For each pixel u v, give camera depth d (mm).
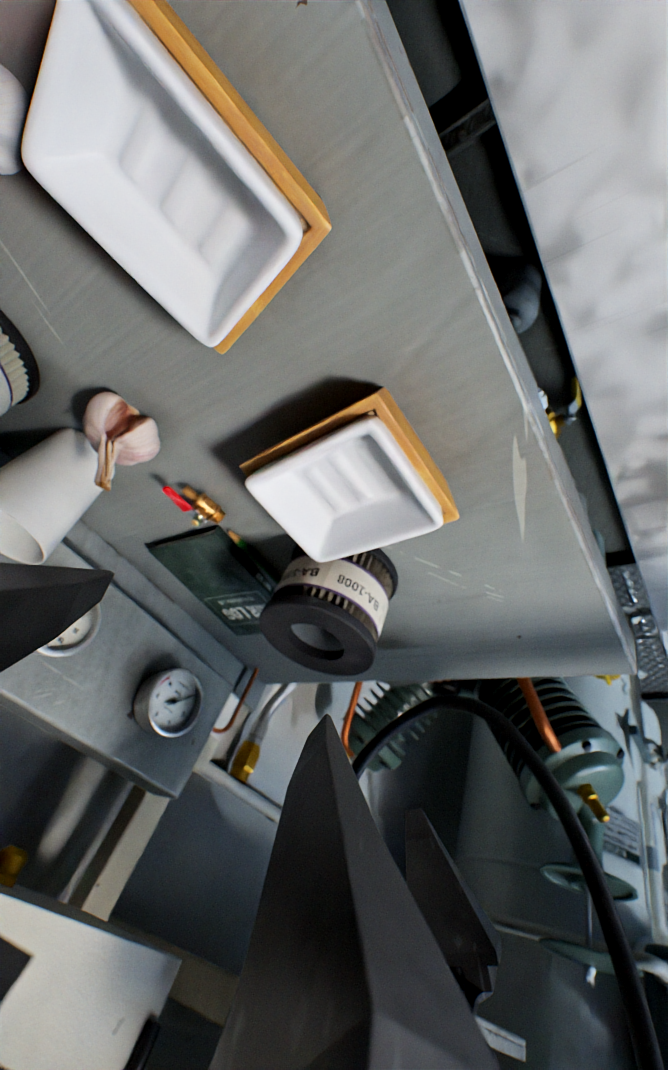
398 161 218
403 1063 55
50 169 222
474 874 989
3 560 417
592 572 356
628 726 1143
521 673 475
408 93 211
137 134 219
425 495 288
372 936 68
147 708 460
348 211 238
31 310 341
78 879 586
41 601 102
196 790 732
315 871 87
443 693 800
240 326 258
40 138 211
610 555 1159
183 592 567
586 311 262
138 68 203
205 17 203
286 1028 71
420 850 276
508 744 756
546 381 914
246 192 225
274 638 403
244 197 225
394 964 66
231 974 459
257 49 206
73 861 585
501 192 734
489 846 1000
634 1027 276
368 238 244
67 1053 306
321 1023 64
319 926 77
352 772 109
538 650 440
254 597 502
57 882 568
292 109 216
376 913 73
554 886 901
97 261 298
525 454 303
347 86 205
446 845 1273
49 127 209
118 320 325
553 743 668
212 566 484
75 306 327
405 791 1171
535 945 849
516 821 999
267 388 327
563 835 956
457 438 310
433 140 229
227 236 239
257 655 627
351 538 344
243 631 564
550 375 904
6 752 553
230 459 386
